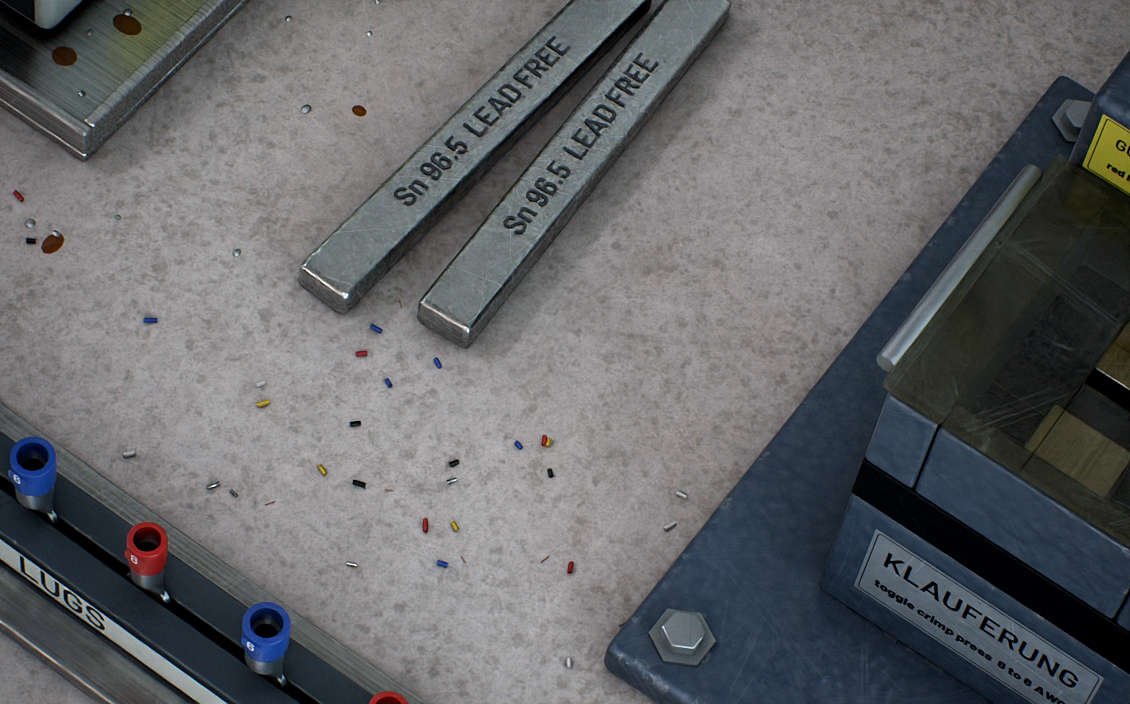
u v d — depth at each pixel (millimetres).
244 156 899
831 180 919
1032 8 965
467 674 817
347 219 878
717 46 941
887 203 917
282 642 765
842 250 906
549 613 830
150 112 903
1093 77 953
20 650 805
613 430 863
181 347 861
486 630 825
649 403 869
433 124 913
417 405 860
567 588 835
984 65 950
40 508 795
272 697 782
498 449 856
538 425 861
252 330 867
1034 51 956
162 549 773
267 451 847
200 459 843
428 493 845
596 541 844
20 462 788
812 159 922
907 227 913
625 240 898
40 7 897
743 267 898
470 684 816
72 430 843
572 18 926
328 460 847
